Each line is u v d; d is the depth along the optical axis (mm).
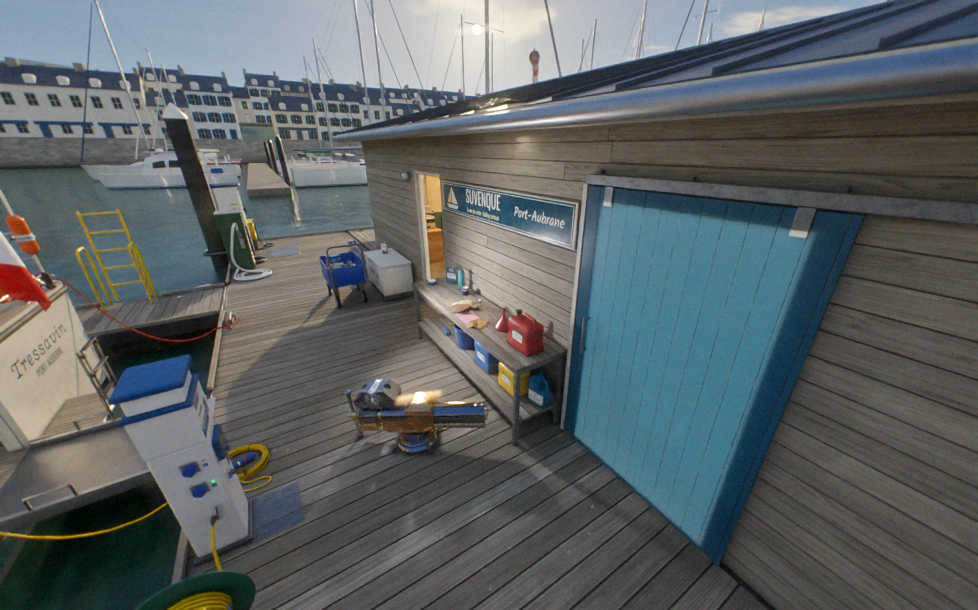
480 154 3449
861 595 1593
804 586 1790
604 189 2217
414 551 2219
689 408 2049
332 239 9807
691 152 1794
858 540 1559
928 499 1344
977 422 1203
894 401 1364
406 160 5138
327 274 5340
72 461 2856
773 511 1840
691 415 2048
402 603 1965
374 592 2014
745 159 1604
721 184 1645
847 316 1426
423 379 3869
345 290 6291
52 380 3440
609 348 2478
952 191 1143
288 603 1966
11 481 2685
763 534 1910
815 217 1393
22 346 3178
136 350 5113
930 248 1207
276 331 4883
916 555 1408
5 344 3001
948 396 1246
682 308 1950
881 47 959
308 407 3451
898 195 1241
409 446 2919
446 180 4193
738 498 1918
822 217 1375
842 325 1445
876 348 1377
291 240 9699
